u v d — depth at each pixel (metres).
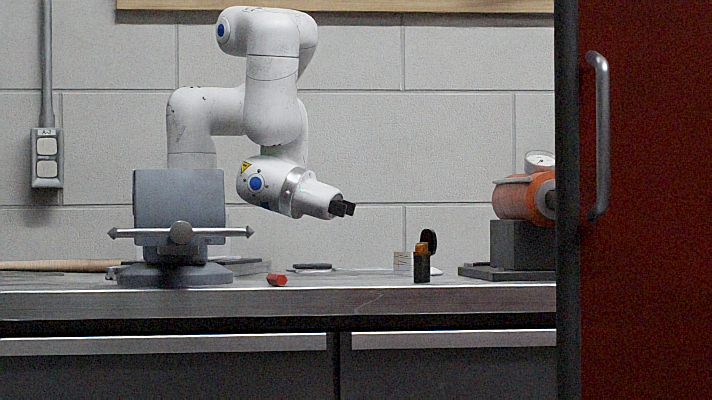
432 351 2.503
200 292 2.428
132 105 3.112
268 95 2.651
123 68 3.110
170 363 2.452
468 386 2.510
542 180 2.588
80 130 3.099
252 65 2.660
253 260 2.904
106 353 2.414
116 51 3.108
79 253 3.097
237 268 2.881
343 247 3.162
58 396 2.430
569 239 1.541
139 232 2.370
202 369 2.458
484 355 2.514
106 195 3.104
